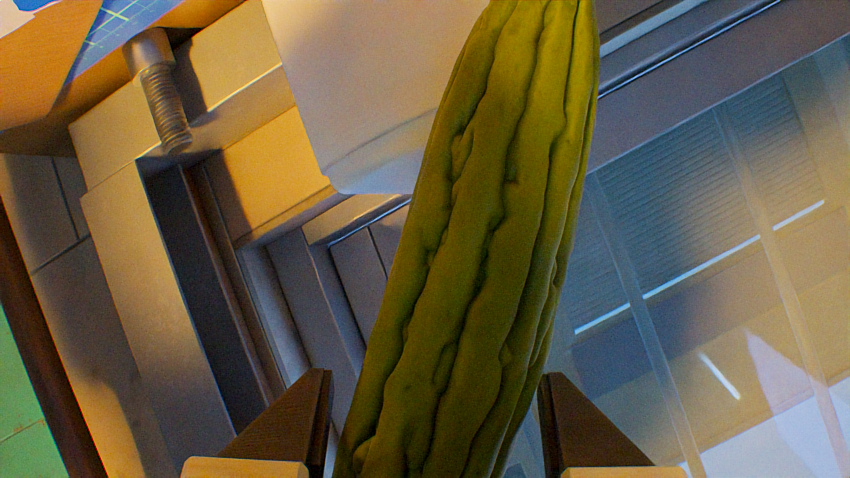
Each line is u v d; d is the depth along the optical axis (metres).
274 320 0.586
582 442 0.147
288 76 0.197
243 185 0.559
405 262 0.147
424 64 0.193
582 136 0.147
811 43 0.571
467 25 0.201
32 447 0.811
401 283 0.147
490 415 0.147
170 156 0.513
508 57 0.143
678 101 0.595
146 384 0.483
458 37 0.199
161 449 0.584
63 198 0.592
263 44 0.460
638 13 0.499
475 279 0.142
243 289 0.563
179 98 0.453
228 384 0.536
